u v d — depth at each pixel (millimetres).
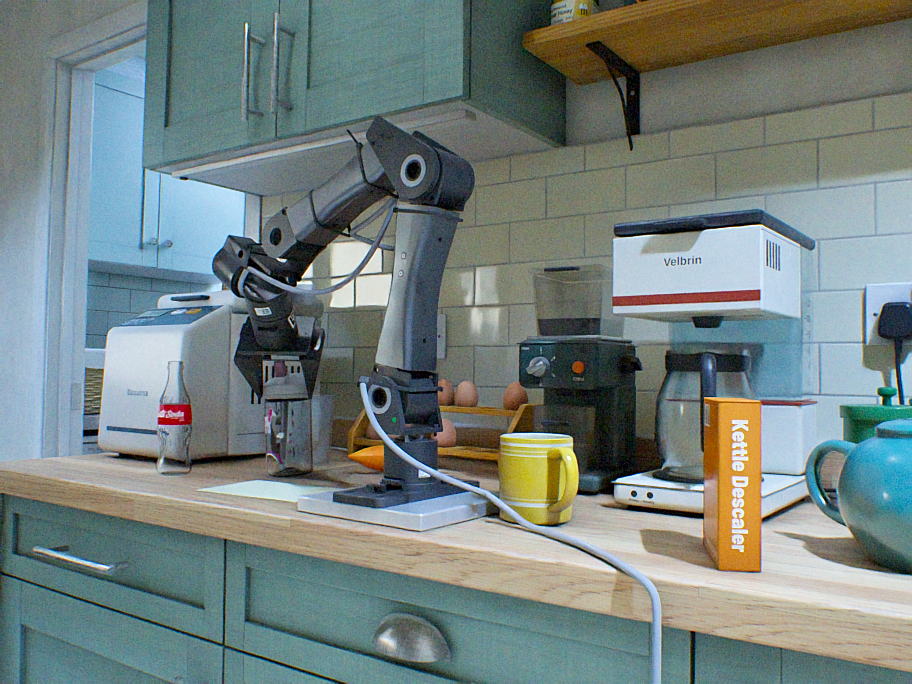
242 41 1446
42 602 1259
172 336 1361
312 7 1346
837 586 624
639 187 1324
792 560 711
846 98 1156
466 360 1507
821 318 1156
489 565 745
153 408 1370
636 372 1314
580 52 1255
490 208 1490
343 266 1695
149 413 1375
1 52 2630
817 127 1169
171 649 1068
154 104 1578
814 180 1169
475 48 1178
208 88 1496
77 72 2454
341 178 996
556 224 1410
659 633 638
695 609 634
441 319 1533
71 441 2437
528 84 1307
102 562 1181
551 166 1420
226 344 1409
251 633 980
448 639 823
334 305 1705
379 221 1643
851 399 1129
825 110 1163
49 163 2400
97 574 1187
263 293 1080
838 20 1123
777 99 1212
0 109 2615
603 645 718
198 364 1360
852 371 1130
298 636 936
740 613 614
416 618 835
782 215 1193
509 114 1256
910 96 1100
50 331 2388
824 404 1149
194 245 3291
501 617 779
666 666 684
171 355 1357
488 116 1245
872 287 1111
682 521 894
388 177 974
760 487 668
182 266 3232
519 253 1450
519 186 1456
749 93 1236
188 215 3268
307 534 880
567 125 1415
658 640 638
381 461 1257
